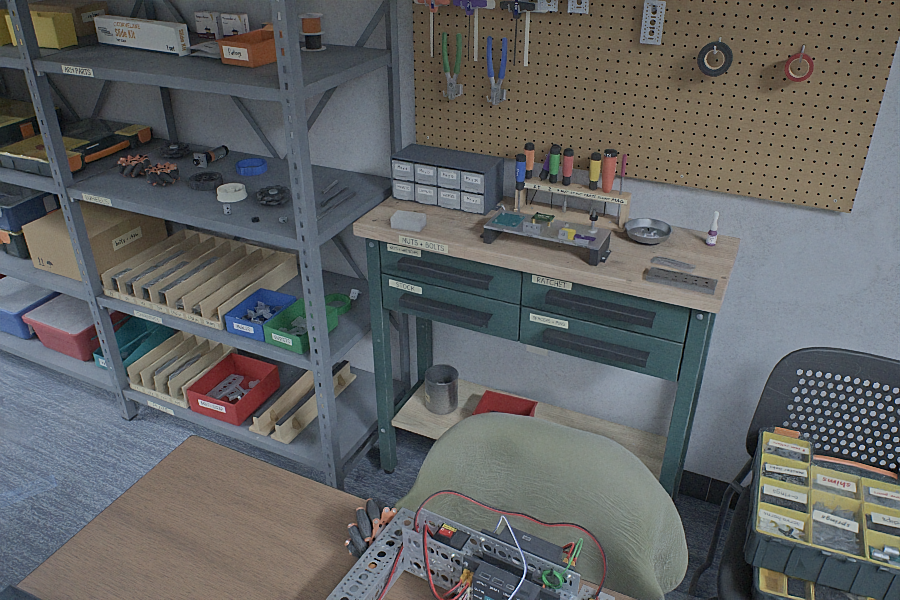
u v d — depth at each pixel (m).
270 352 2.108
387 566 1.091
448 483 1.424
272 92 1.680
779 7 1.563
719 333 2.005
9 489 2.335
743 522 1.616
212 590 1.137
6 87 2.867
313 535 1.234
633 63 1.755
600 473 1.293
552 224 1.813
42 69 1.991
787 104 1.645
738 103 1.691
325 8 2.080
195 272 2.424
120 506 1.290
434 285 1.955
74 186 2.191
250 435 2.357
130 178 2.243
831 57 1.562
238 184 2.126
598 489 1.293
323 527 1.249
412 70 2.050
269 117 2.350
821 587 1.418
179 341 2.743
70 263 2.442
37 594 1.126
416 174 2.027
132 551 1.203
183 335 2.753
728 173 1.774
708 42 1.659
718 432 2.151
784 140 1.683
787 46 1.591
